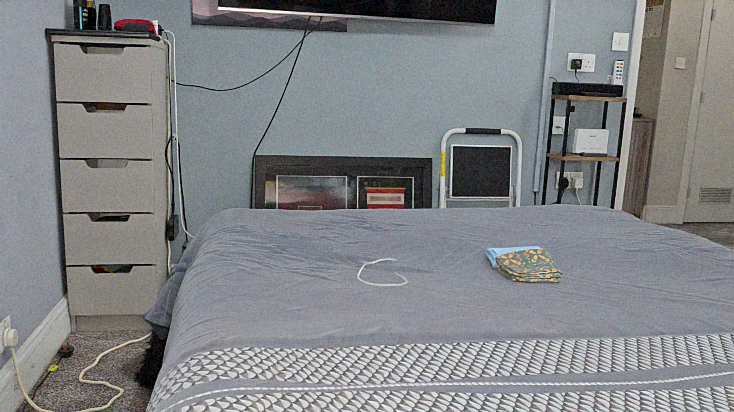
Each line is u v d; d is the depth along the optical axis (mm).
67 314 2297
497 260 1386
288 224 1746
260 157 2721
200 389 768
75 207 2232
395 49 2755
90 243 2267
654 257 1495
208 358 855
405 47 2761
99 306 2320
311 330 967
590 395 808
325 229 1721
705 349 972
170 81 2568
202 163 2706
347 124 2786
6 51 1755
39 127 2043
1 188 1728
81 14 2304
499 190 2926
